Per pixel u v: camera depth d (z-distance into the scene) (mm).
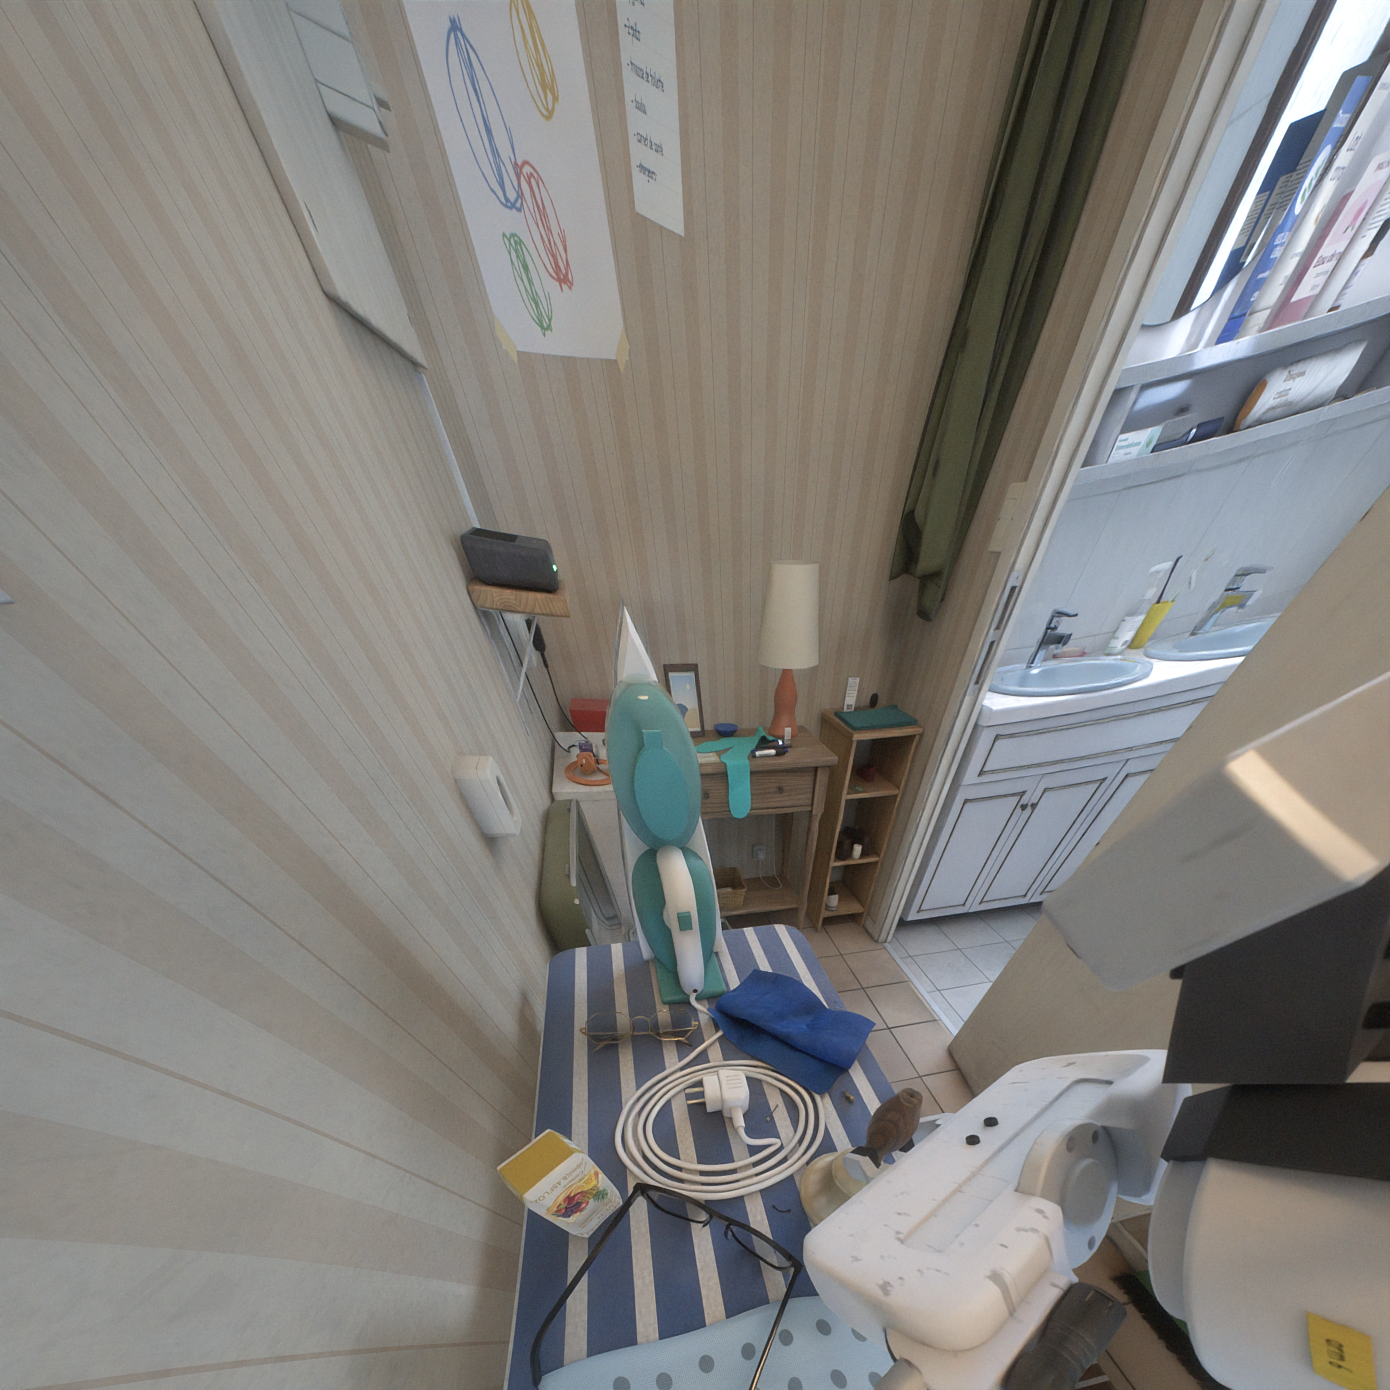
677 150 1034
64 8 331
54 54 309
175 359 296
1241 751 57
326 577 353
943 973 1920
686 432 1189
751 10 1002
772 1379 251
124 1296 146
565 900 625
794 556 1357
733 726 1557
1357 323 1387
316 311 508
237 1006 190
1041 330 1089
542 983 590
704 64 1010
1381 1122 81
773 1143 344
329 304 548
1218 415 1466
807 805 1555
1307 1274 84
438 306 1063
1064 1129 141
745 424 1203
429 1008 314
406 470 614
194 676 224
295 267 497
